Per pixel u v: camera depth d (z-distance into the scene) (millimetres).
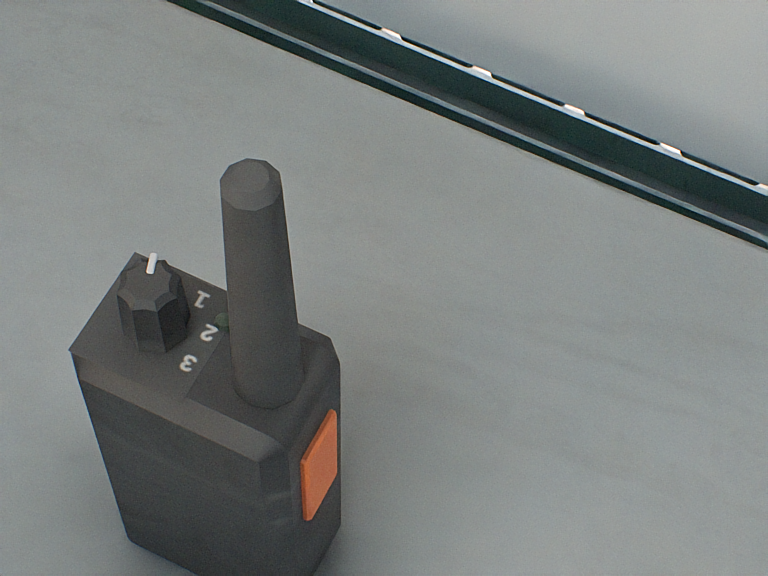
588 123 652
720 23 562
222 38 576
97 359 381
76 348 382
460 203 544
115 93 563
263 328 343
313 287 527
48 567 479
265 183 305
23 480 492
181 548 459
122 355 381
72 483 492
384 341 518
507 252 535
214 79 567
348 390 509
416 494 492
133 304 365
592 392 511
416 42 663
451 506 491
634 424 506
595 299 527
